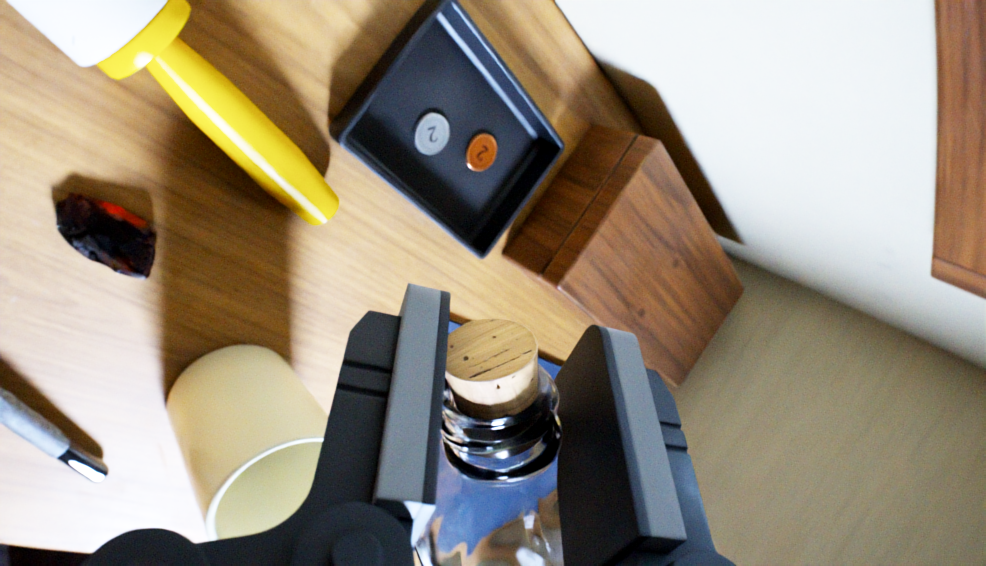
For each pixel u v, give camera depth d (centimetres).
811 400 54.6
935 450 46.5
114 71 20.4
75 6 17.5
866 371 52.4
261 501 31.0
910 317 47.5
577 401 9.3
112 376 28.6
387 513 5.8
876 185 32.5
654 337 49.5
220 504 29.1
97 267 26.1
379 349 8.0
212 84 23.1
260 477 32.5
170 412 29.9
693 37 30.7
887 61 22.9
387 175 31.3
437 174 35.4
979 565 41.0
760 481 54.7
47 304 25.3
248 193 29.2
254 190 29.3
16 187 22.6
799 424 54.4
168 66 21.7
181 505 34.5
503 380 8.0
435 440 6.7
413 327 7.9
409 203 35.5
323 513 5.6
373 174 33.1
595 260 39.4
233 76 26.3
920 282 40.1
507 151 38.1
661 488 7.1
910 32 20.5
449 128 34.5
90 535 31.4
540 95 38.3
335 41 28.5
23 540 28.8
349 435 6.9
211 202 28.2
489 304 44.0
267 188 27.5
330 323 35.7
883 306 49.4
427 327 8.0
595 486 8.0
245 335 32.5
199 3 24.1
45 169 23.0
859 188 34.1
